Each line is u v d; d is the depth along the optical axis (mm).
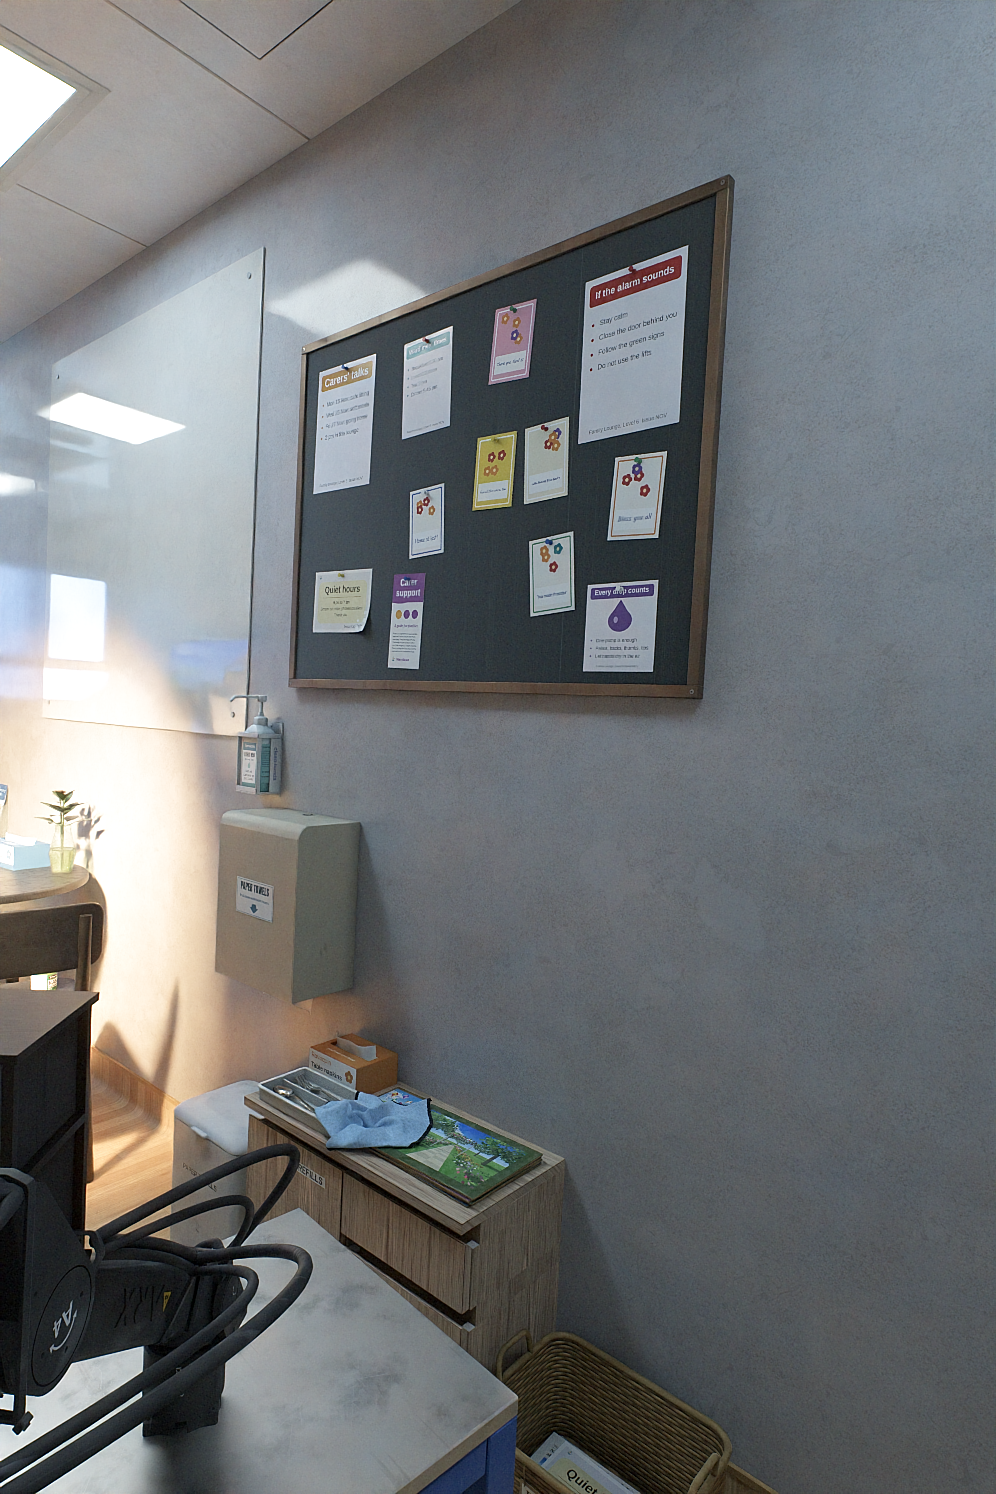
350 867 1976
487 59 1734
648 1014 1489
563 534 1588
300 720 2146
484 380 1719
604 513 1530
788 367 1326
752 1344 1365
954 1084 1173
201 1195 1932
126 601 2739
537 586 1629
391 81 1910
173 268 2558
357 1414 653
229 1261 628
